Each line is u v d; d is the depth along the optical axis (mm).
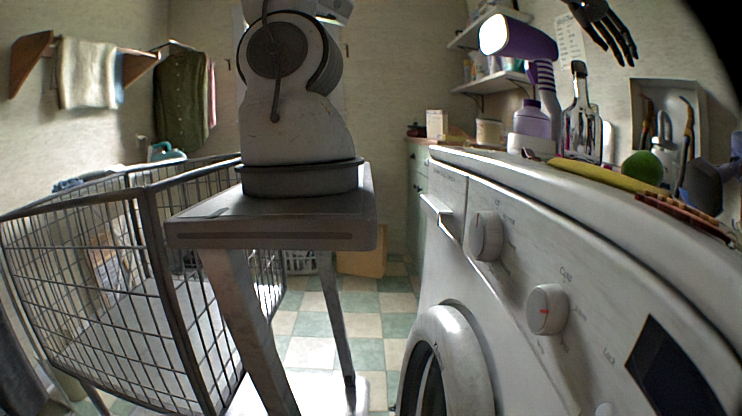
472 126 1850
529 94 1070
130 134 1697
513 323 237
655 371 56
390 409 1005
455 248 430
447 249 472
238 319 330
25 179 930
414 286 1862
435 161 510
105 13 1117
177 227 289
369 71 1829
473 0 1302
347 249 264
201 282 417
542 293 160
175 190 2349
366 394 923
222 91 2034
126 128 1644
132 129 1708
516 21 291
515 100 1230
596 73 533
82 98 888
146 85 1756
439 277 521
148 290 894
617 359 89
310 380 1004
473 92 1611
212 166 429
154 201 301
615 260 100
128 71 1376
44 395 729
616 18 127
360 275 2049
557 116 373
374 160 2098
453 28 1551
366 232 255
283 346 1419
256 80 310
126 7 1273
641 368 68
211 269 310
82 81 855
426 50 1679
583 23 185
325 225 259
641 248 78
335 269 2168
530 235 204
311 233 264
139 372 547
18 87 684
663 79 197
